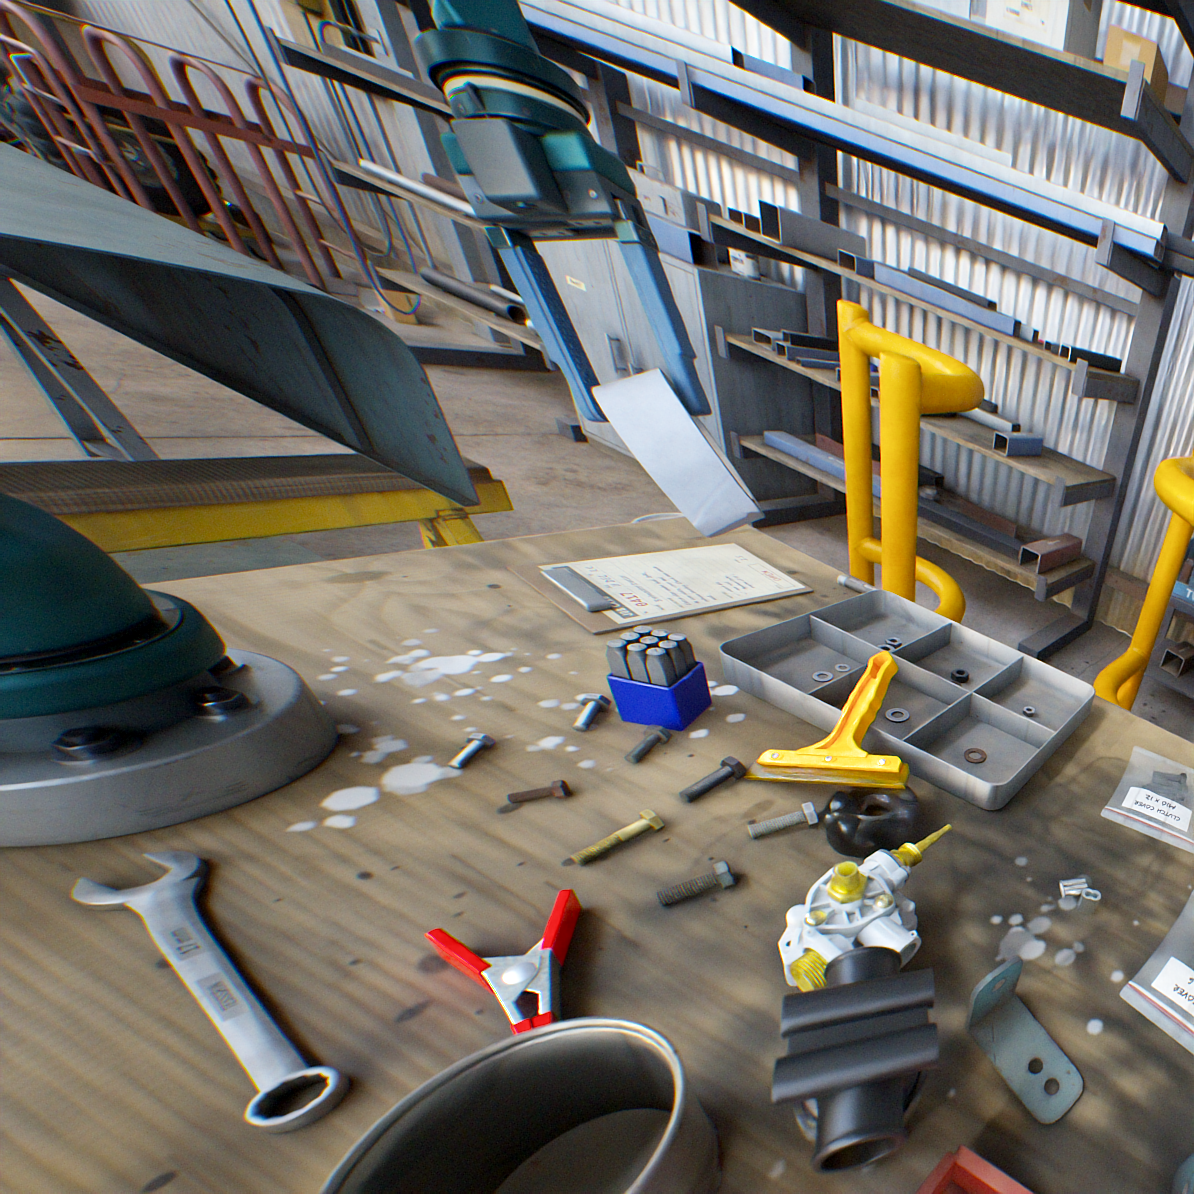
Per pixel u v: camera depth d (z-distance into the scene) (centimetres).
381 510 93.0
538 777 42.9
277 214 355.7
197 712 34.4
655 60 175.3
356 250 280.2
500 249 35.4
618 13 173.0
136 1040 26.6
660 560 69.3
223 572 113.6
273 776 36.3
